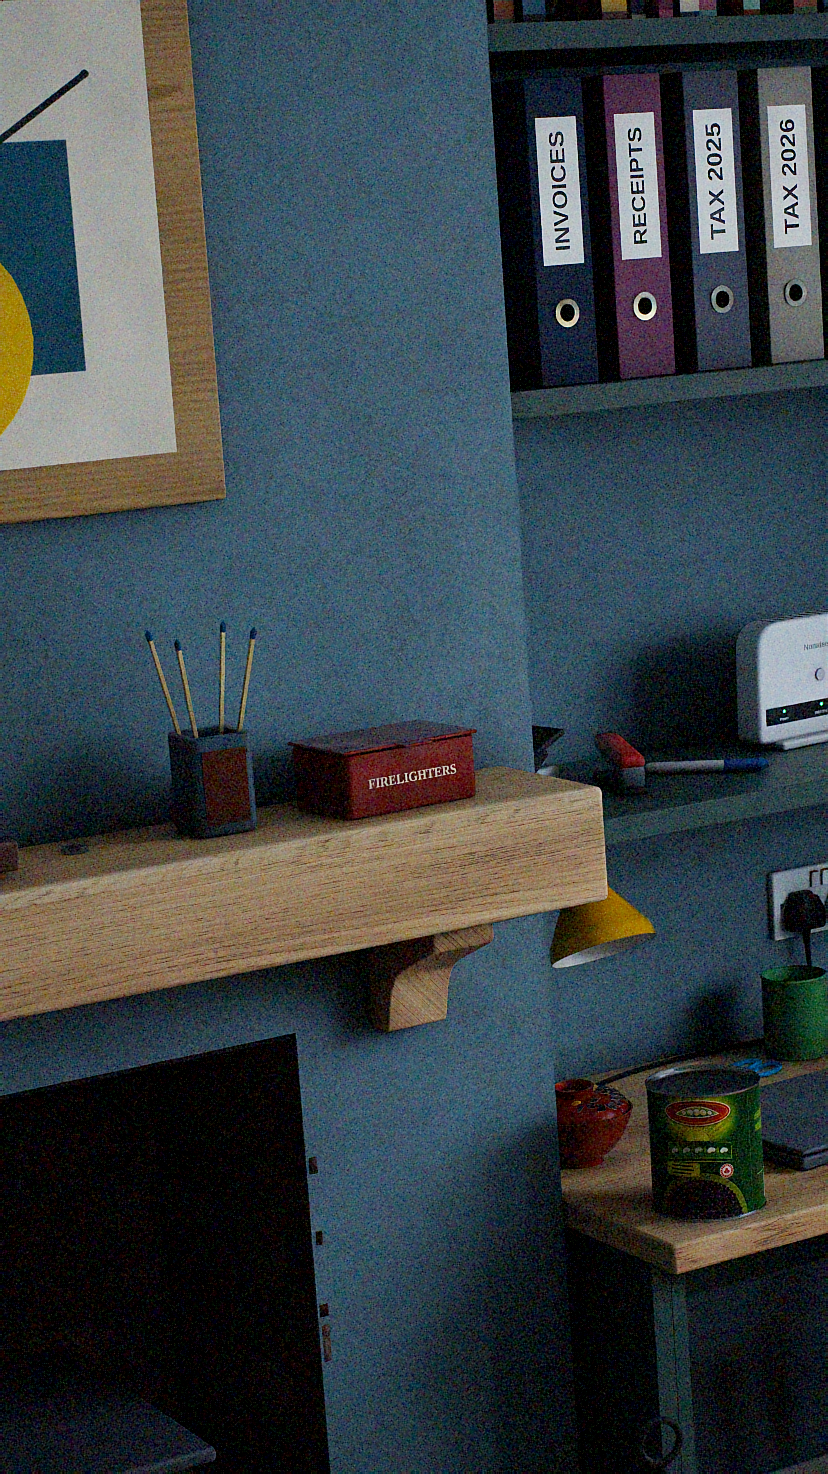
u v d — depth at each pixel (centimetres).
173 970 276.8
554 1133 322.9
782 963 383.8
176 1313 342.4
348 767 288.5
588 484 361.5
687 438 367.9
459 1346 319.8
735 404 370.9
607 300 322.7
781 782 339.3
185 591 294.3
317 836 283.3
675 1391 314.6
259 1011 303.4
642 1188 325.9
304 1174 309.6
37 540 286.1
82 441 284.6
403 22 299.5
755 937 381.2
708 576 371.6
